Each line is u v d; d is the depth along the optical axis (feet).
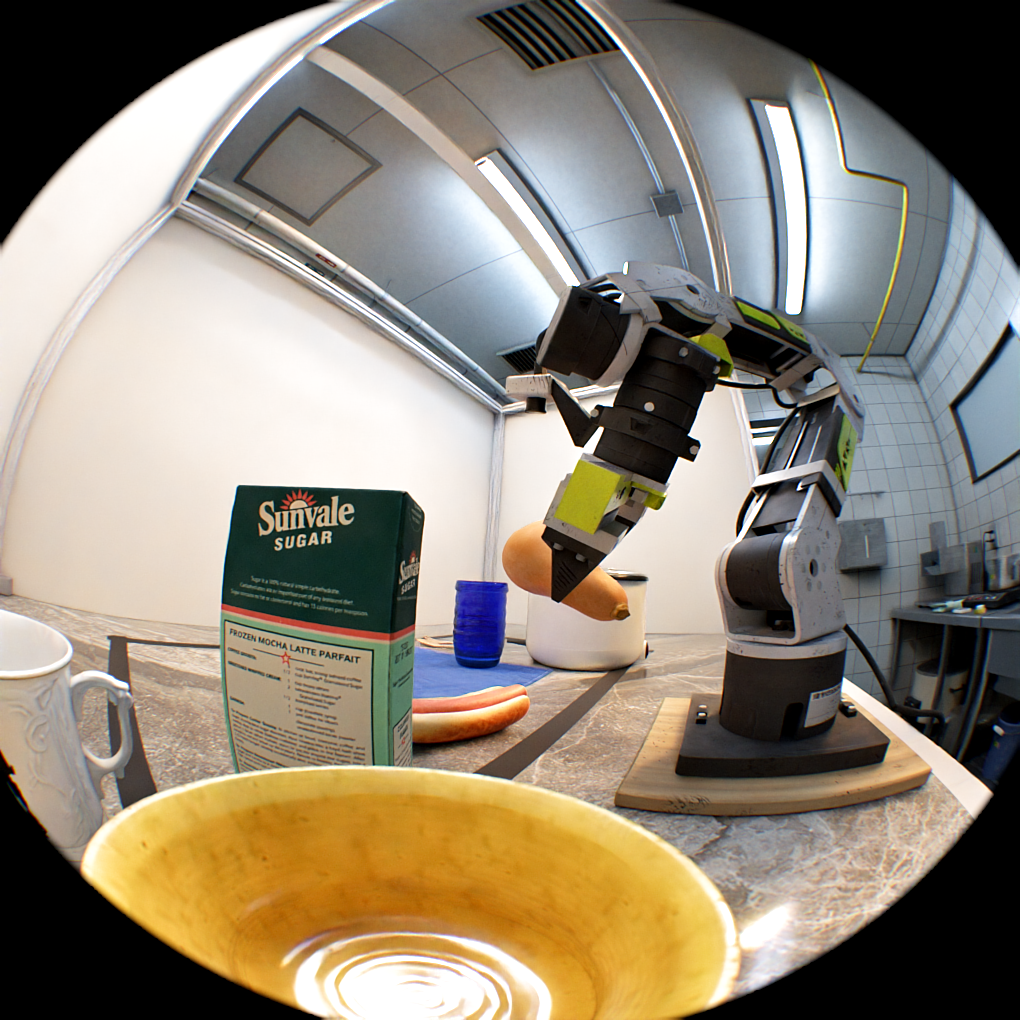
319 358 2.253
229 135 1.167
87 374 0.839
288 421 2.058
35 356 0.426
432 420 3.333
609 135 1.964
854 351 4.311
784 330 0.732
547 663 1.650
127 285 0.893
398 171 2.587
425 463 3.215
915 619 2.582
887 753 0.257
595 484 0.512
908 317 2.670
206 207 1.979
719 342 0.609
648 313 0.581
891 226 1.287
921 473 3.394
